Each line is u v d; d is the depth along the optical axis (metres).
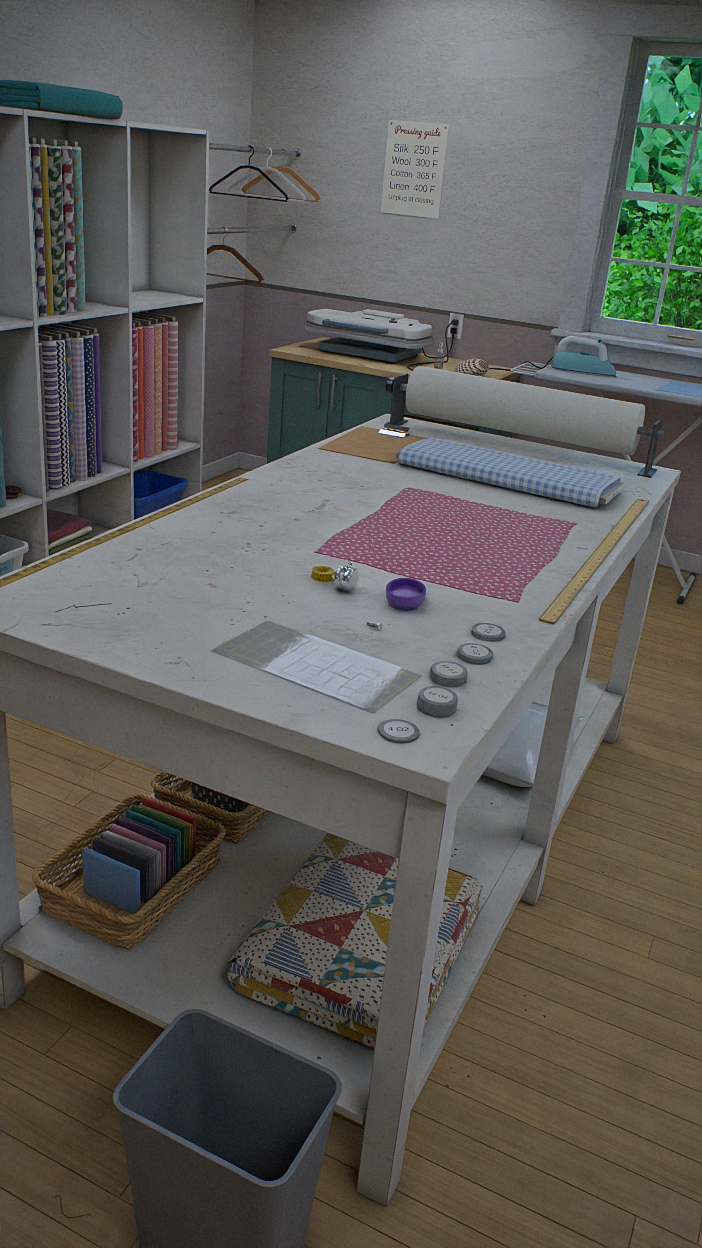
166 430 4.490
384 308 4.966
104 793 2.756
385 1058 1.606
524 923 2.422
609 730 3.218
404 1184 1.777
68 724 1.676
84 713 1.649
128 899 2.059
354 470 2.634
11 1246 1.621
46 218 3.520
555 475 2.579
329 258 5.001
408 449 2.695
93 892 2.103
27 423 3.706
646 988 2.260
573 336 4.342
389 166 4.707
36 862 2.474
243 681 1.542
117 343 4.058
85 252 3.973
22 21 3.540
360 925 1.963
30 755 2.893
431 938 1.507
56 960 1.948
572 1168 1.834
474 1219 1.729
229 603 1.801
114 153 3.762
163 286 4.485
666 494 2.735
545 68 4.274
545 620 1.841
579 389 4.684
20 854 2.496
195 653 1.613
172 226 4.359
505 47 4.314
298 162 4.898
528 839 2.420
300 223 5.004
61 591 1.787
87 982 1.904
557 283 4.561
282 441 4.857
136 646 1.618
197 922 2.076
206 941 2.028
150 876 2.091
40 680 1.668
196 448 4.674
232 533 2.128
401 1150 1.724
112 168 3.788
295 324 5.210
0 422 3.562
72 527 4.076
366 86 4.629
